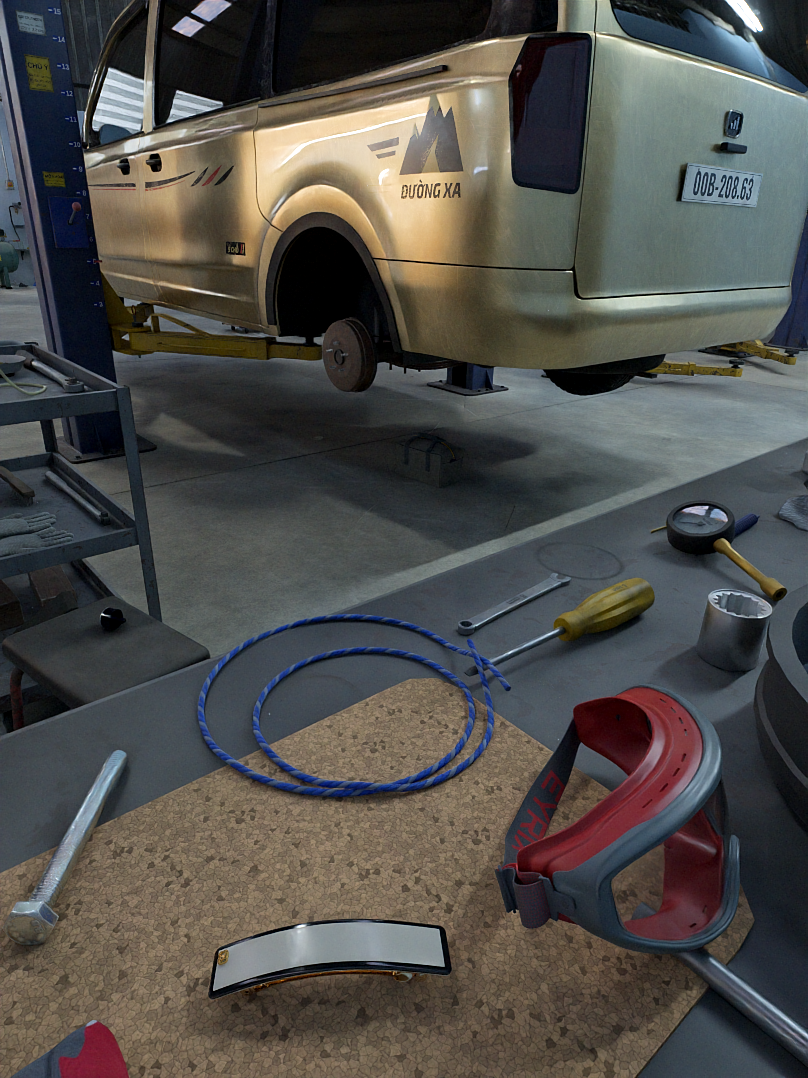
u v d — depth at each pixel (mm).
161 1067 261
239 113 2889
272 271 2934
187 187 3300
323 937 287
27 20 2943
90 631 1429
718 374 5798
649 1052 270
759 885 346
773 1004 283
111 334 3620
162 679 488
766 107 2433
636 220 2157
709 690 494
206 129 3094
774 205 2674
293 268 2969
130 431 1554
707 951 304
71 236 3290
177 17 4000
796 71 2822
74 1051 244
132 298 4335
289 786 388
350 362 2818
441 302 2237
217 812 374
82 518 1784
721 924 301
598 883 266
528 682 497
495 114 1930
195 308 3658
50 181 3185
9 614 1882
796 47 2797
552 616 583
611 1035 276
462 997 288
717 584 645
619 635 558
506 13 1885
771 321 2934
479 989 291
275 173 2776
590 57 1849
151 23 3493
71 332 3451
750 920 324
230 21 4152
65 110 3133
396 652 521
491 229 2035
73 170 3229
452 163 2051
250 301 3176
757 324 2872
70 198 3237
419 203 2199
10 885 330
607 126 1941
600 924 271
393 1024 277
